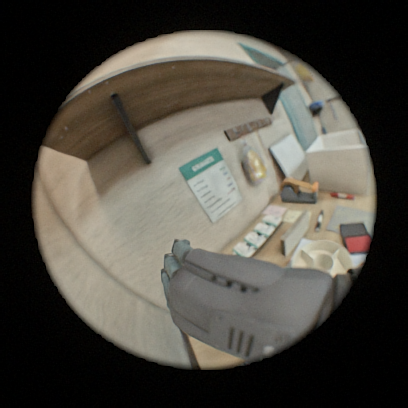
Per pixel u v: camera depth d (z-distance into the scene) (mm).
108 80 99
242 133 507
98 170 305
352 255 147
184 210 455
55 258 146
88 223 303
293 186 499
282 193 565
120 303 273
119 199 351
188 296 50
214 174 483
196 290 51
